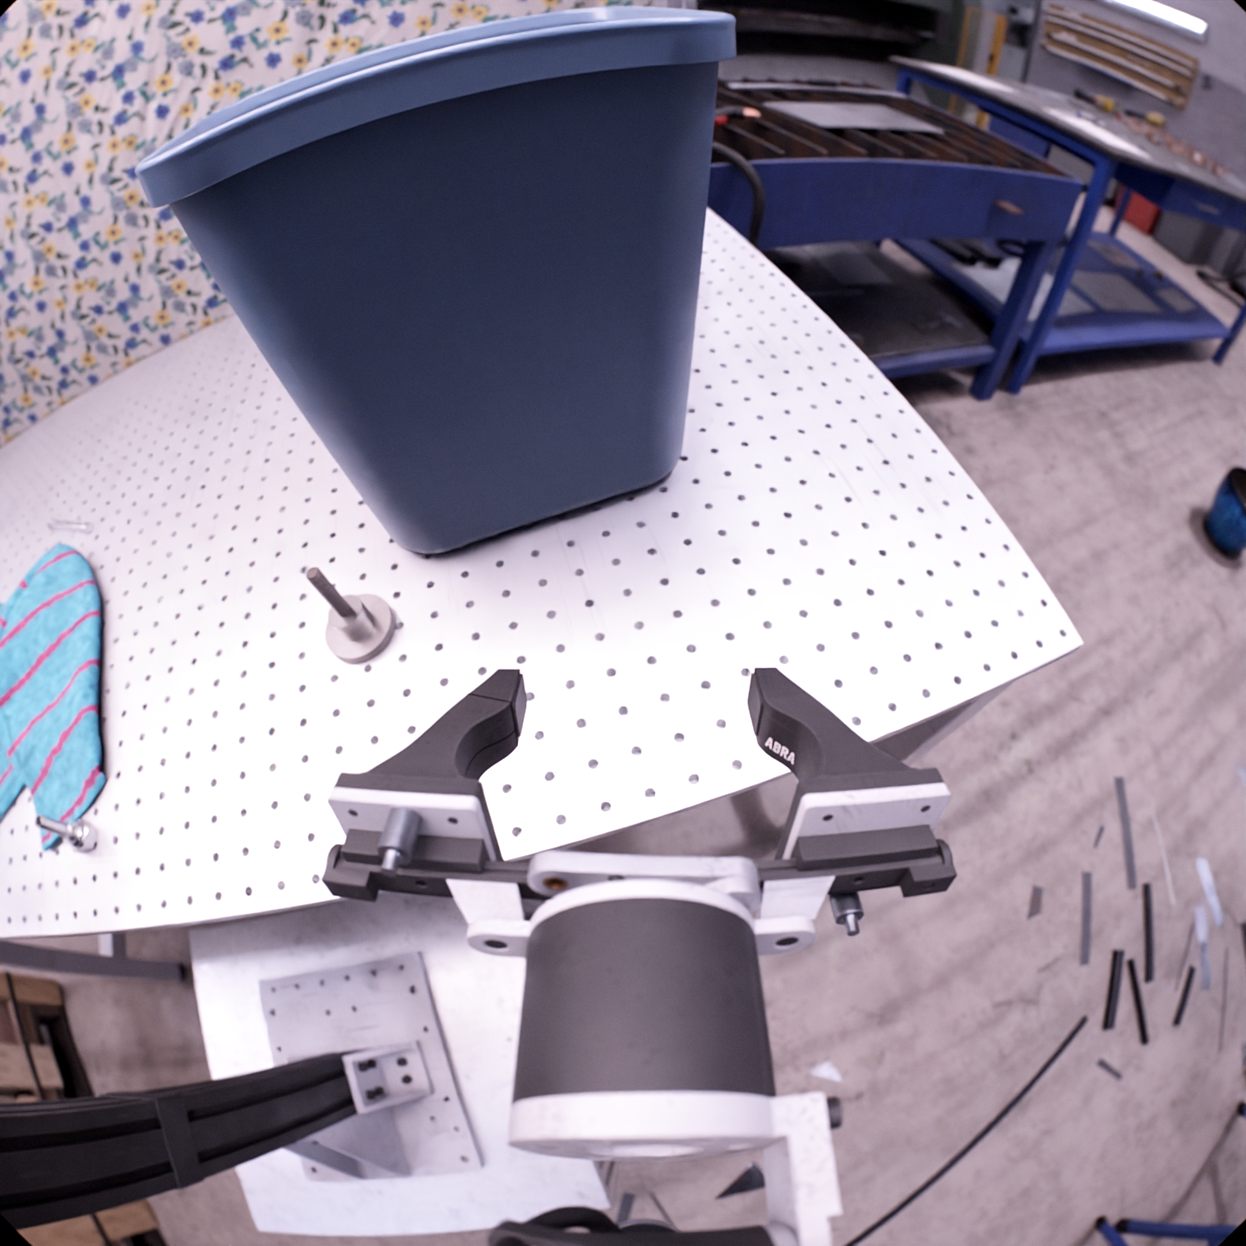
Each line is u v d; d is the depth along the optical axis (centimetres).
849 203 94.3
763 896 13.7
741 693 33.4
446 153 17.9
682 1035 8.9
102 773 32.5
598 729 32.9
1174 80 186.1
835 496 40.5
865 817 14.2
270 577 40.3
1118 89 236.4
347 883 13.7
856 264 168.8
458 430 30.5
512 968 54.0
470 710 18.8
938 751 108.4
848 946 91.4
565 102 17.5
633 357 30.4
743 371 48.4
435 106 16.0
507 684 20.1
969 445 151.6
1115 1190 53.4
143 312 59.0
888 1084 77.1
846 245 176.9
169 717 34.6
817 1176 7.3
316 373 24.2
